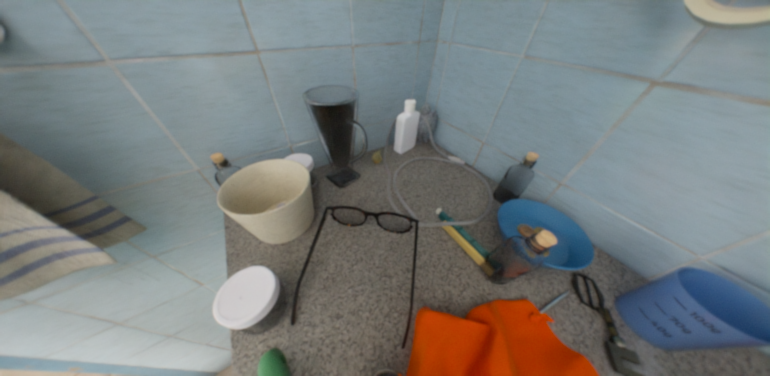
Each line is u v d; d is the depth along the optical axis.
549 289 0.253
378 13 0.324
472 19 0.340
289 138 0.371
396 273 0.263
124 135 0.254
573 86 0.264
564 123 0.286
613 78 0.233
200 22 0.231
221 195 0.248
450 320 0.190
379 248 0.290
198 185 0.336
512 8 0.289
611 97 0.239
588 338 0.216
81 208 0.231
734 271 0.210
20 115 0.205
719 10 0.142
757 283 0.201
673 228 0.235
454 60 0.396
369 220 0.327
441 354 0.178
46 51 0.191
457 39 0.375
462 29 0.360
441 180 0.406
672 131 0.212
